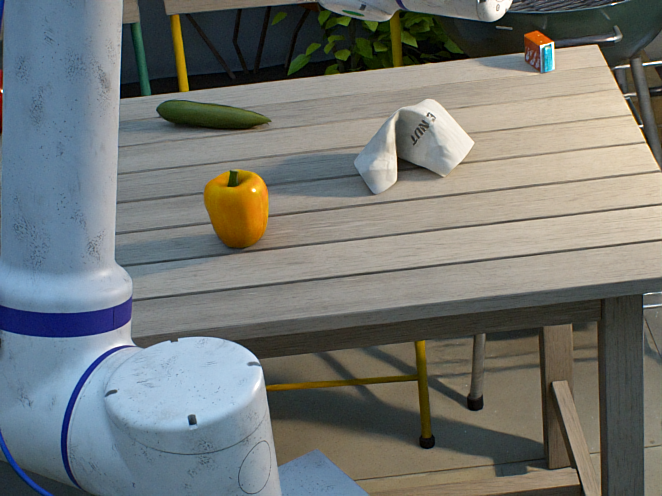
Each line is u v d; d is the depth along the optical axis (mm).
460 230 2026
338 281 1948
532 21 2564
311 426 2952
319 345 1978
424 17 3191
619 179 2099
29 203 1593
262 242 2051
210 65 3602
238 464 1543
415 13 3133
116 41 1589
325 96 2421
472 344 3132
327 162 2229
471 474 2784
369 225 2061
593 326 3144
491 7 1919
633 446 2066
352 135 2295
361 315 1886
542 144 2209
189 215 2135
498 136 2244
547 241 1980
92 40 1559
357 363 3116
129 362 1599
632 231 1980
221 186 2007
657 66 3660
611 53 2634
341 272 1966
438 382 3033
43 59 1552
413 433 2902
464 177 2148
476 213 2059
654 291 1891
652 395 2928
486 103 2342
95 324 1620
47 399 1610
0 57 3567
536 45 2403
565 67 2423
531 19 2562
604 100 2310
